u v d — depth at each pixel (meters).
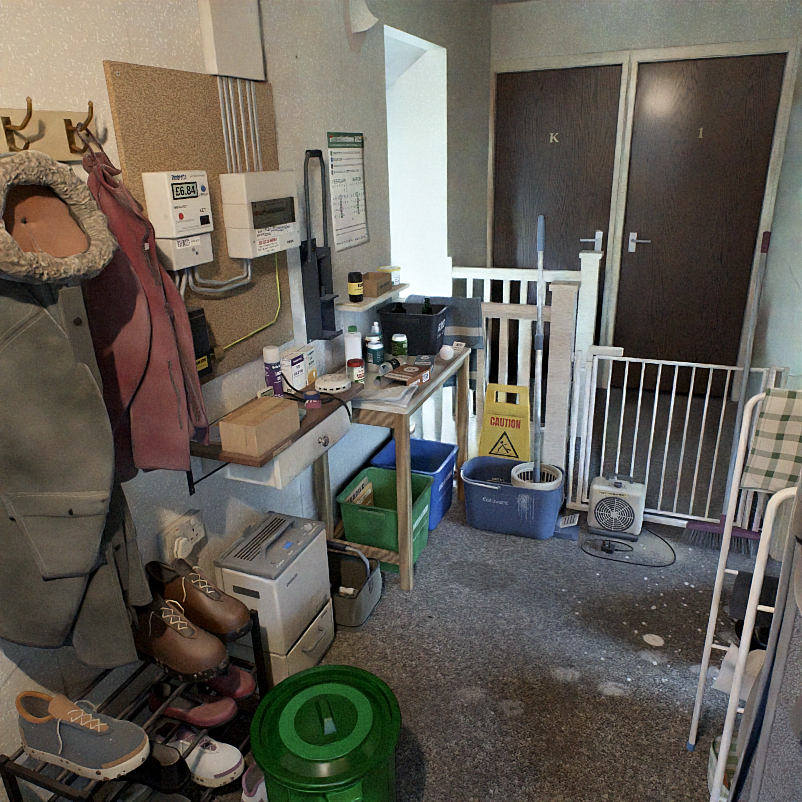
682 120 3.845
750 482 1.490
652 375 4.411
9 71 1.221
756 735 0.833
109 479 1.168
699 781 1.720
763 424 1.436
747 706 0.844
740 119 3.737
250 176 1.775
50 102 1.306
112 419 1.424
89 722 1.295
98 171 1.284
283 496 2.320
